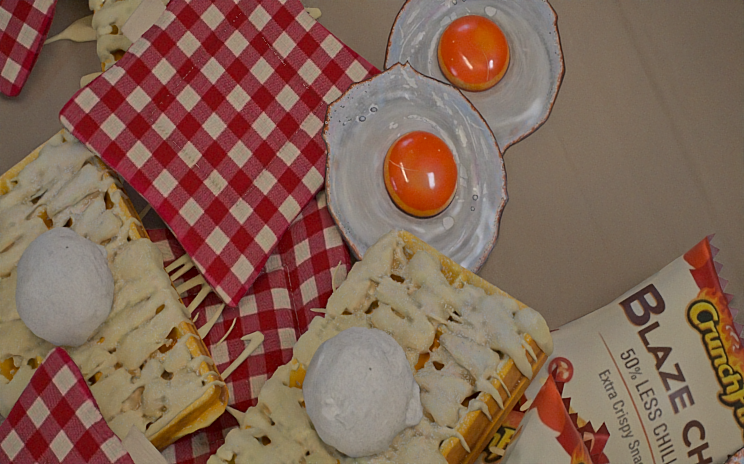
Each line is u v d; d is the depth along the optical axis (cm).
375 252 59.5
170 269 63.8
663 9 70.8
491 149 67.1
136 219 62.6
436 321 56.6
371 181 64.7
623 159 67.7
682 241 66.1
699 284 60.2
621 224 66.4
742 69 69.5
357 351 52.4
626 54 69.8
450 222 65.2
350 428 52.1
